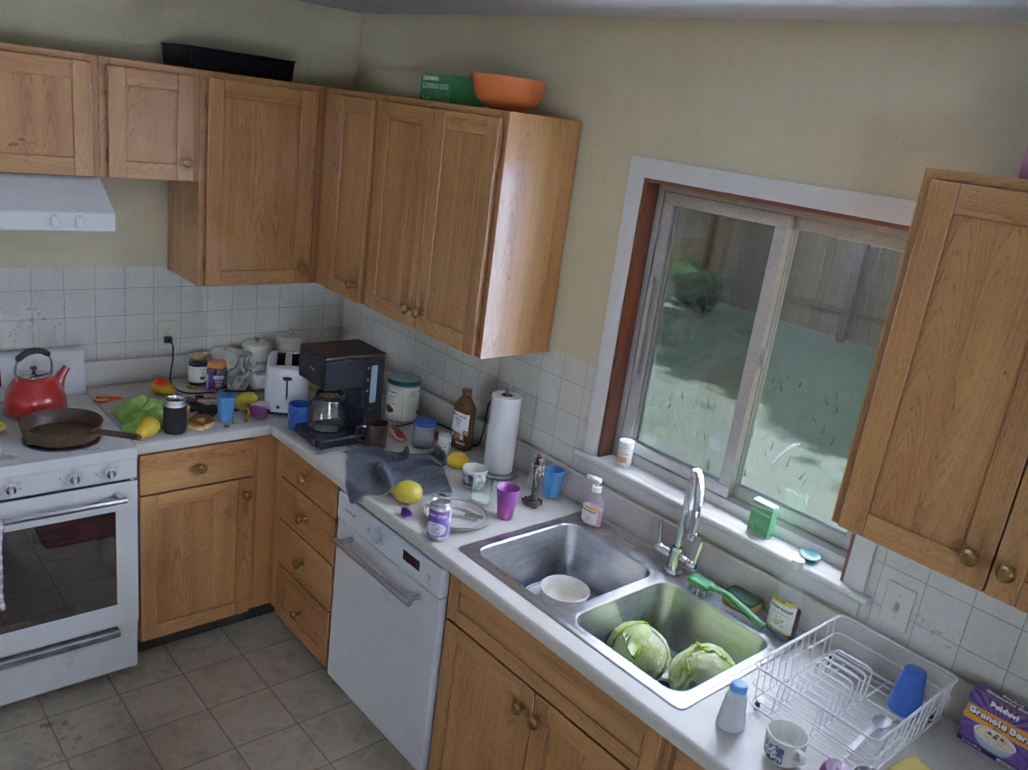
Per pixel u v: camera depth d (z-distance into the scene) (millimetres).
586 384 2824
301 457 3100
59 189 2716
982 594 1948
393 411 3379
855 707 1998
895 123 1979
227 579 3316
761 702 1932
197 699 3055
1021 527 1566
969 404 1617
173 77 2872
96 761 2726
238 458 3172
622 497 2723
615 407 2787
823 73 2096
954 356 1628
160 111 2885
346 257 3262
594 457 2811
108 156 2825
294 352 3438
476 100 2900
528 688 2257
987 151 1840
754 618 2269
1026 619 1884
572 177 2746
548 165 2663
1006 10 1674
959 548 1661
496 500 2813
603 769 2073
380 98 2995
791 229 2306
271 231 3281
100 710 2941
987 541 1613
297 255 3376
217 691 3108
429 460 2999
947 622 2015
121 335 3347
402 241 2969
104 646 3005
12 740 2763
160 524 3058
